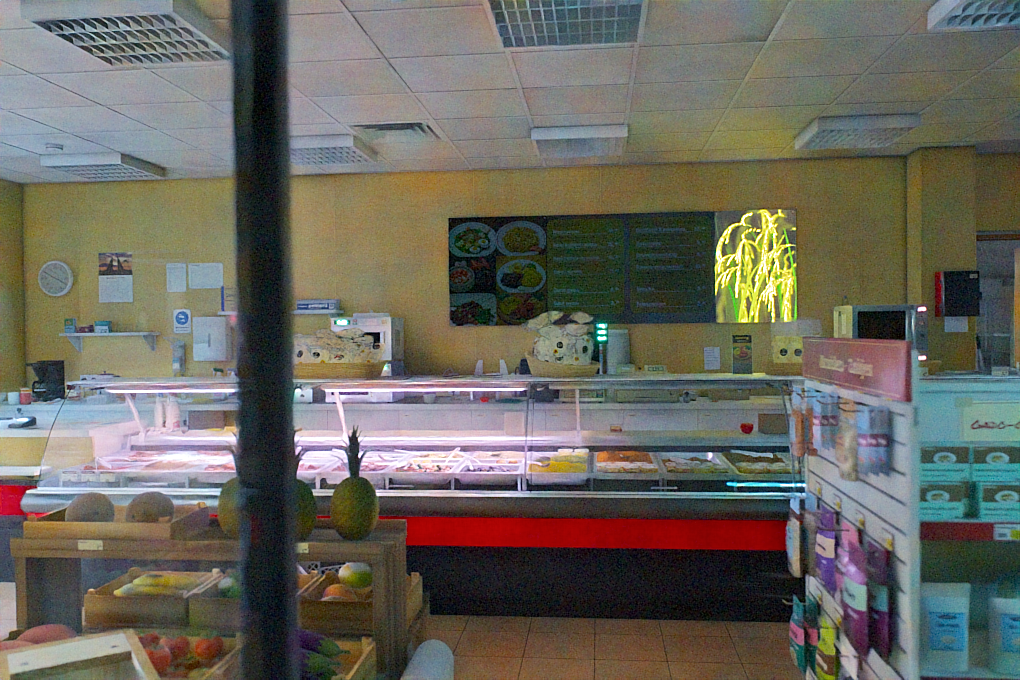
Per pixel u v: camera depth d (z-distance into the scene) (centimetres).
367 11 346.2
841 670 204.9
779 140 598.3
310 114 510.8
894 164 657.1
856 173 660.0
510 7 326.2
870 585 170.4
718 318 670.5
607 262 678.0
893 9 351.9
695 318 672.4
